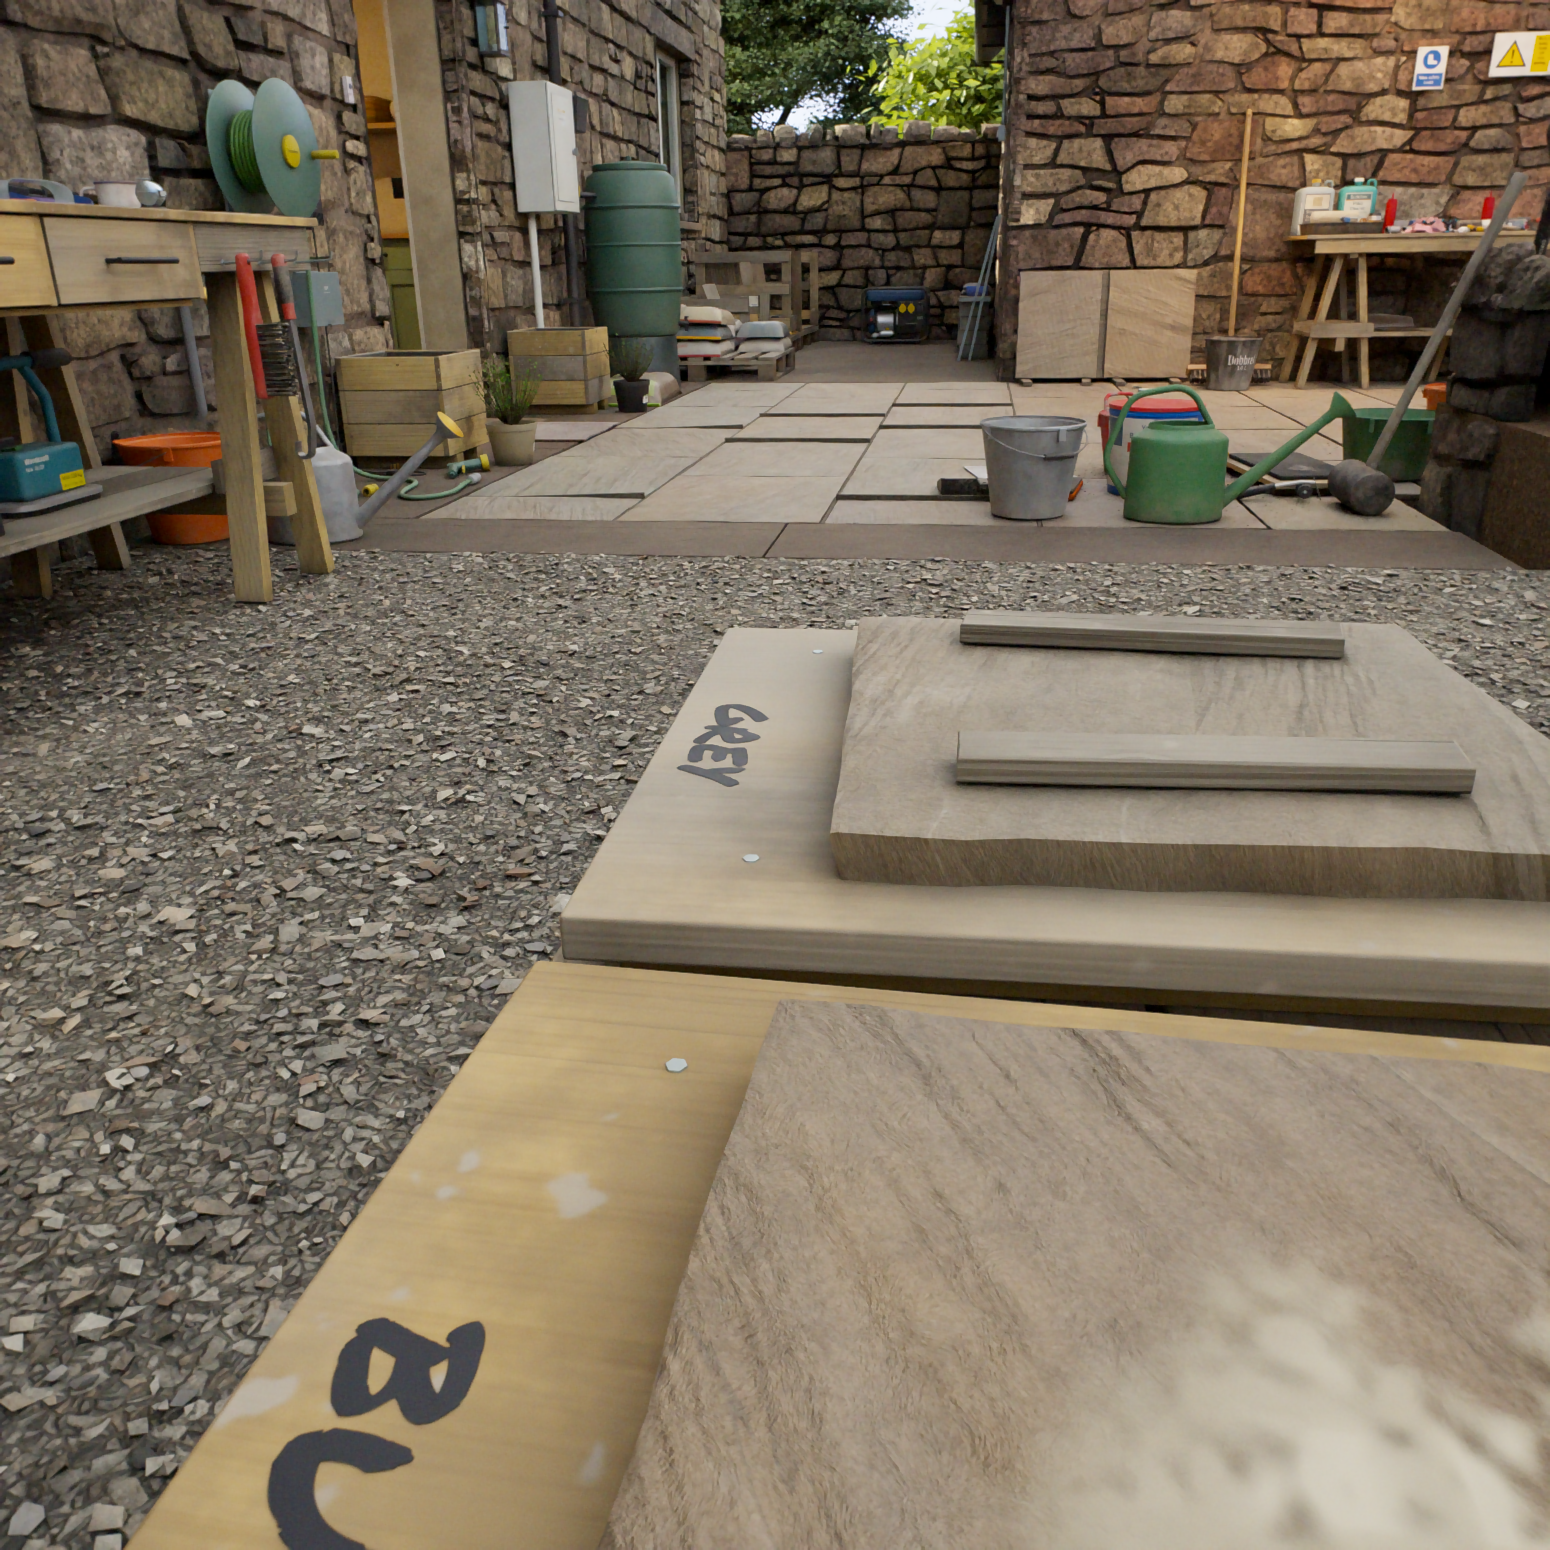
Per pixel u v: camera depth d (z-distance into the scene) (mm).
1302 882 433
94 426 3375
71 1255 955
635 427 5790
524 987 388
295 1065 1168
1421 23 6691
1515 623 2509
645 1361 255
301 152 3926
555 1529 221
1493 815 447
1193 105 6979
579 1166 311
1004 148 8869
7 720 2117
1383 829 434
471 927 1416
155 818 1702
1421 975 399
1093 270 7344
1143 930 415
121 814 1739
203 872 1555
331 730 2035
